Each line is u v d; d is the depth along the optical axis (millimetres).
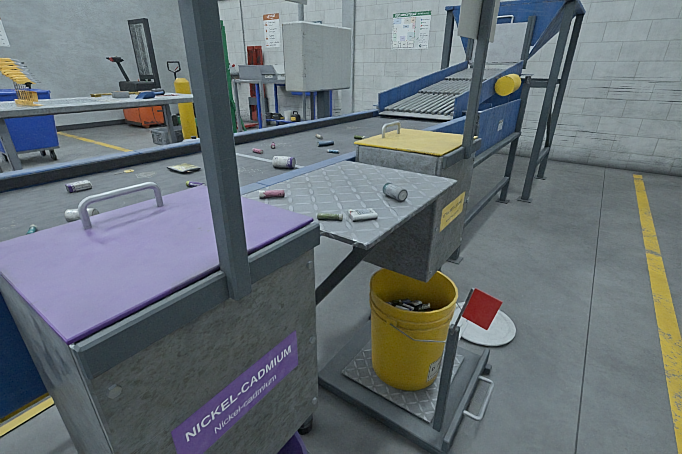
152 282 347
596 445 1158
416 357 1197
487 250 2389
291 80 1711
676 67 3752
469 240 2526
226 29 7351
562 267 2188
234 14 7088
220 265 372
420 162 908
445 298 1305
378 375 1328
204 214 508
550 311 1793
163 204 540
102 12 6788
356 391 1288
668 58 3765
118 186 875
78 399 352
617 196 3399
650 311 1796
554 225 2770
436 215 941
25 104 2278
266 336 473
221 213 338
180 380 372
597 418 1247
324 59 1745
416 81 2382
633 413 1265
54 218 690
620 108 4127
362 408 1261
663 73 3824
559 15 2757
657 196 3402
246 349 446
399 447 1150
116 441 328
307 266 507
